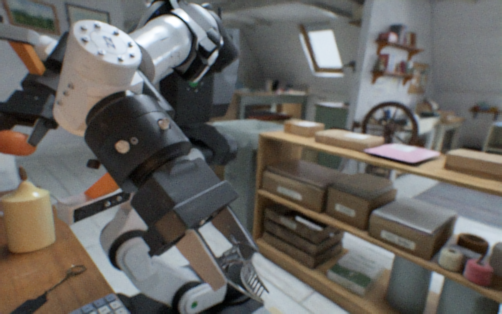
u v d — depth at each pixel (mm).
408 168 1255
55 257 660
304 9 4997
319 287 1711
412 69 4114
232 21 6312
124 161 294
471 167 1201
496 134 4664
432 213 1445
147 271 1013
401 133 3434
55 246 699
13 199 645
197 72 537
